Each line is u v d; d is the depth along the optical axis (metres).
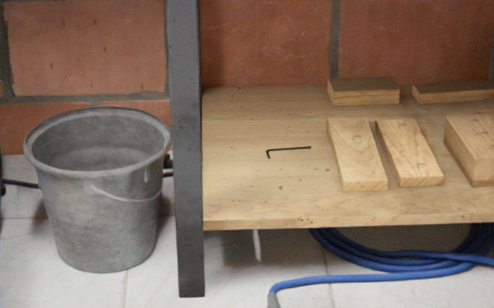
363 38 1.849
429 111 1.774
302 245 1.649
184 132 1.388
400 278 1.552
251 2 1.809
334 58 1.868
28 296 1.523
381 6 1.821
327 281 1.548
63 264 1.600
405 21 1.836
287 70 1.874
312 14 1.824
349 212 1.473
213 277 1.569
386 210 1.477
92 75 1.861
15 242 1.656
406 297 1.519
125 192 1.499
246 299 1.518
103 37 1.827
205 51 1.850
